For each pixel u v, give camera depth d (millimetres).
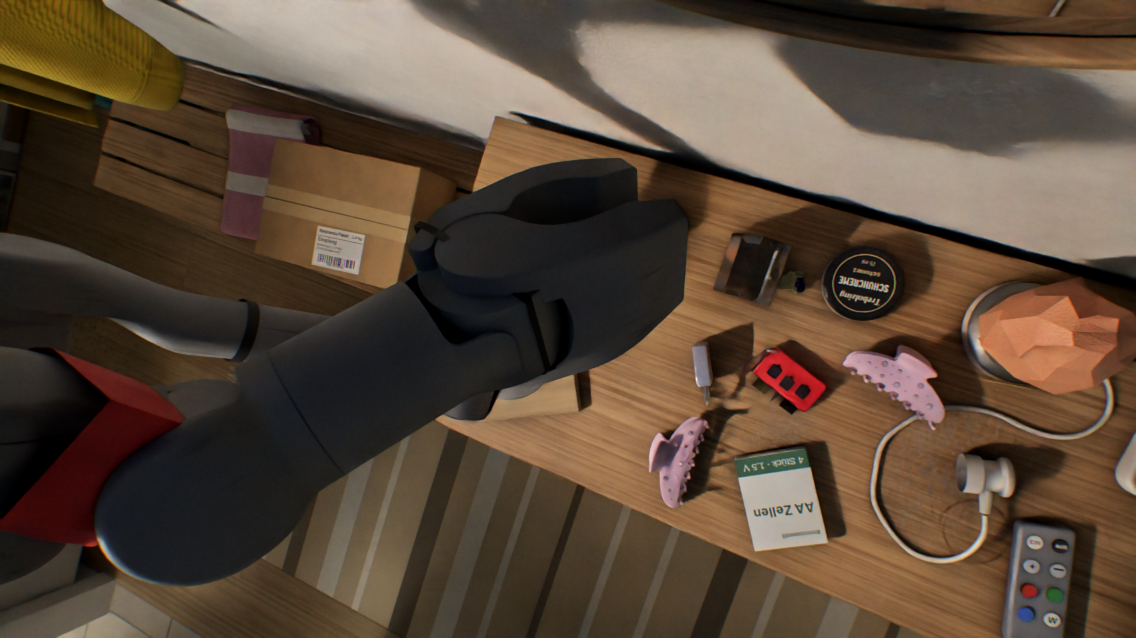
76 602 1911
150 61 772
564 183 306
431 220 288
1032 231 525
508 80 601
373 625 1742
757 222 655
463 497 1648
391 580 1717
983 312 576
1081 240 504
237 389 275
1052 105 298
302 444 242
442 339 262
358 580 1748
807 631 1403
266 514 238
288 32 717
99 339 2025
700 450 677
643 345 693
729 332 665
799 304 644
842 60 324
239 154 1257
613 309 295
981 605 601
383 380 253
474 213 289
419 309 264
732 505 668
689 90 453
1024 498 589
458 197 1142
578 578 1559
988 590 599
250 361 256
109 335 2012
